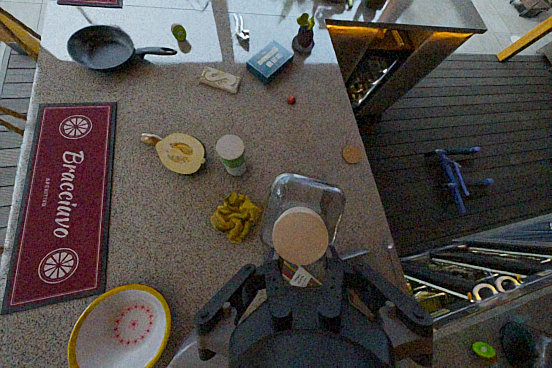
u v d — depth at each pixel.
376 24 0.956
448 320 0.669
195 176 0.572
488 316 0.626
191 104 0.635
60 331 0.423
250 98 0.684
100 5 0.673
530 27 3.151
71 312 0.435
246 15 0.794
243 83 0.697
